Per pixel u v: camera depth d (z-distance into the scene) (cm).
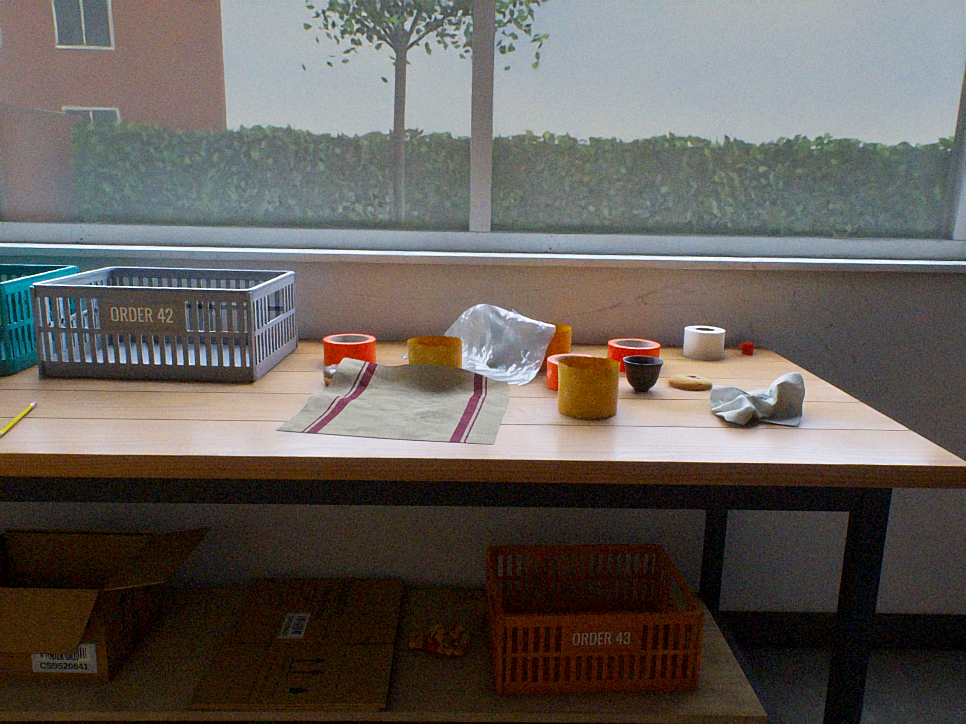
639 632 154.7
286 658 163.3
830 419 130.8
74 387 140.5
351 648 167.1
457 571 202.0
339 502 115.8
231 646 167.1
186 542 170.3
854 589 119.7
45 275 159.0
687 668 157.2
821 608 206.0
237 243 187.9
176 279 184.6
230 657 163.3
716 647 173.5
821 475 110.3
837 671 124.2
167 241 187.6
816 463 110.1
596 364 135.7
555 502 116.4
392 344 181.6
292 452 110.0
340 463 108.8
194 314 143.7
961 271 184.2
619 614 153.6
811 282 187.2
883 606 206.1
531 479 109.8
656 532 200.6
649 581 185.5
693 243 189.7
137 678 159.0
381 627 175.0
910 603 206.0
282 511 197.7
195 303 143.3
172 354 145.5
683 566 202.7
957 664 202.4
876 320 189.5
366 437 116.9
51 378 146.2
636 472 109.8
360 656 164.4
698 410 134.3
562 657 154.8
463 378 143.8
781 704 185.1
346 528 198.9
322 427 120.7
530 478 109.7
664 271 186.0
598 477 109.9
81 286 143.3
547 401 137.8
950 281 187.7
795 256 190.8
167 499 115.3
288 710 150.0
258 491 115.2
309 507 197.5
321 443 113.9
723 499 116.7
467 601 189.9
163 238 187.4
